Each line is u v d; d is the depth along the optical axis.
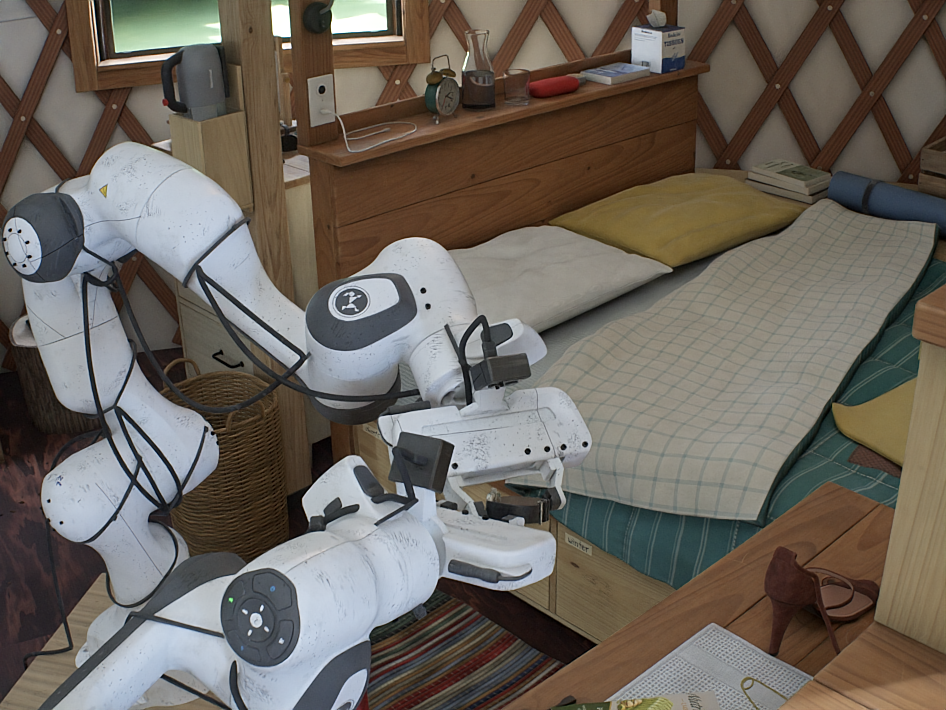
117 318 1.445
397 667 2.552
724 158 3.768
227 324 1.219
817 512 1.666
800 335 2.583
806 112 3.680
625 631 1.449
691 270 3.100
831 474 2.111
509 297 2.683
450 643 2.621
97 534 1.405
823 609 1.341
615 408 2.308
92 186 1.282
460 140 2.945
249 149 2.700
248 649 0.820
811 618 1.451
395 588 0.897
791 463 2.123
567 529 2.491
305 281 3.098
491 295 2.685
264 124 2.704
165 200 1.240
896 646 0.872
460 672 2.534
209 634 0.882
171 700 1.567
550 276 2.771
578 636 2.641
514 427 1.162
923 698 0.817
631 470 2.196
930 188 3.230
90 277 1.367
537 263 2.843
